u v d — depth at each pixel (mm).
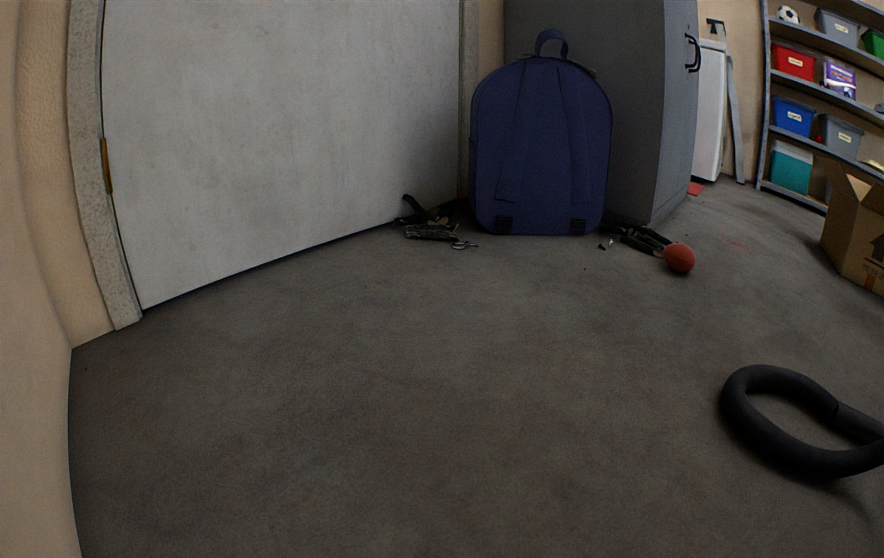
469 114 942
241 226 630
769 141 2013
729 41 1925
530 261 728
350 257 741
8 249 225
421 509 282
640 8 640
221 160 559
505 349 486
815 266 755
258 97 565
